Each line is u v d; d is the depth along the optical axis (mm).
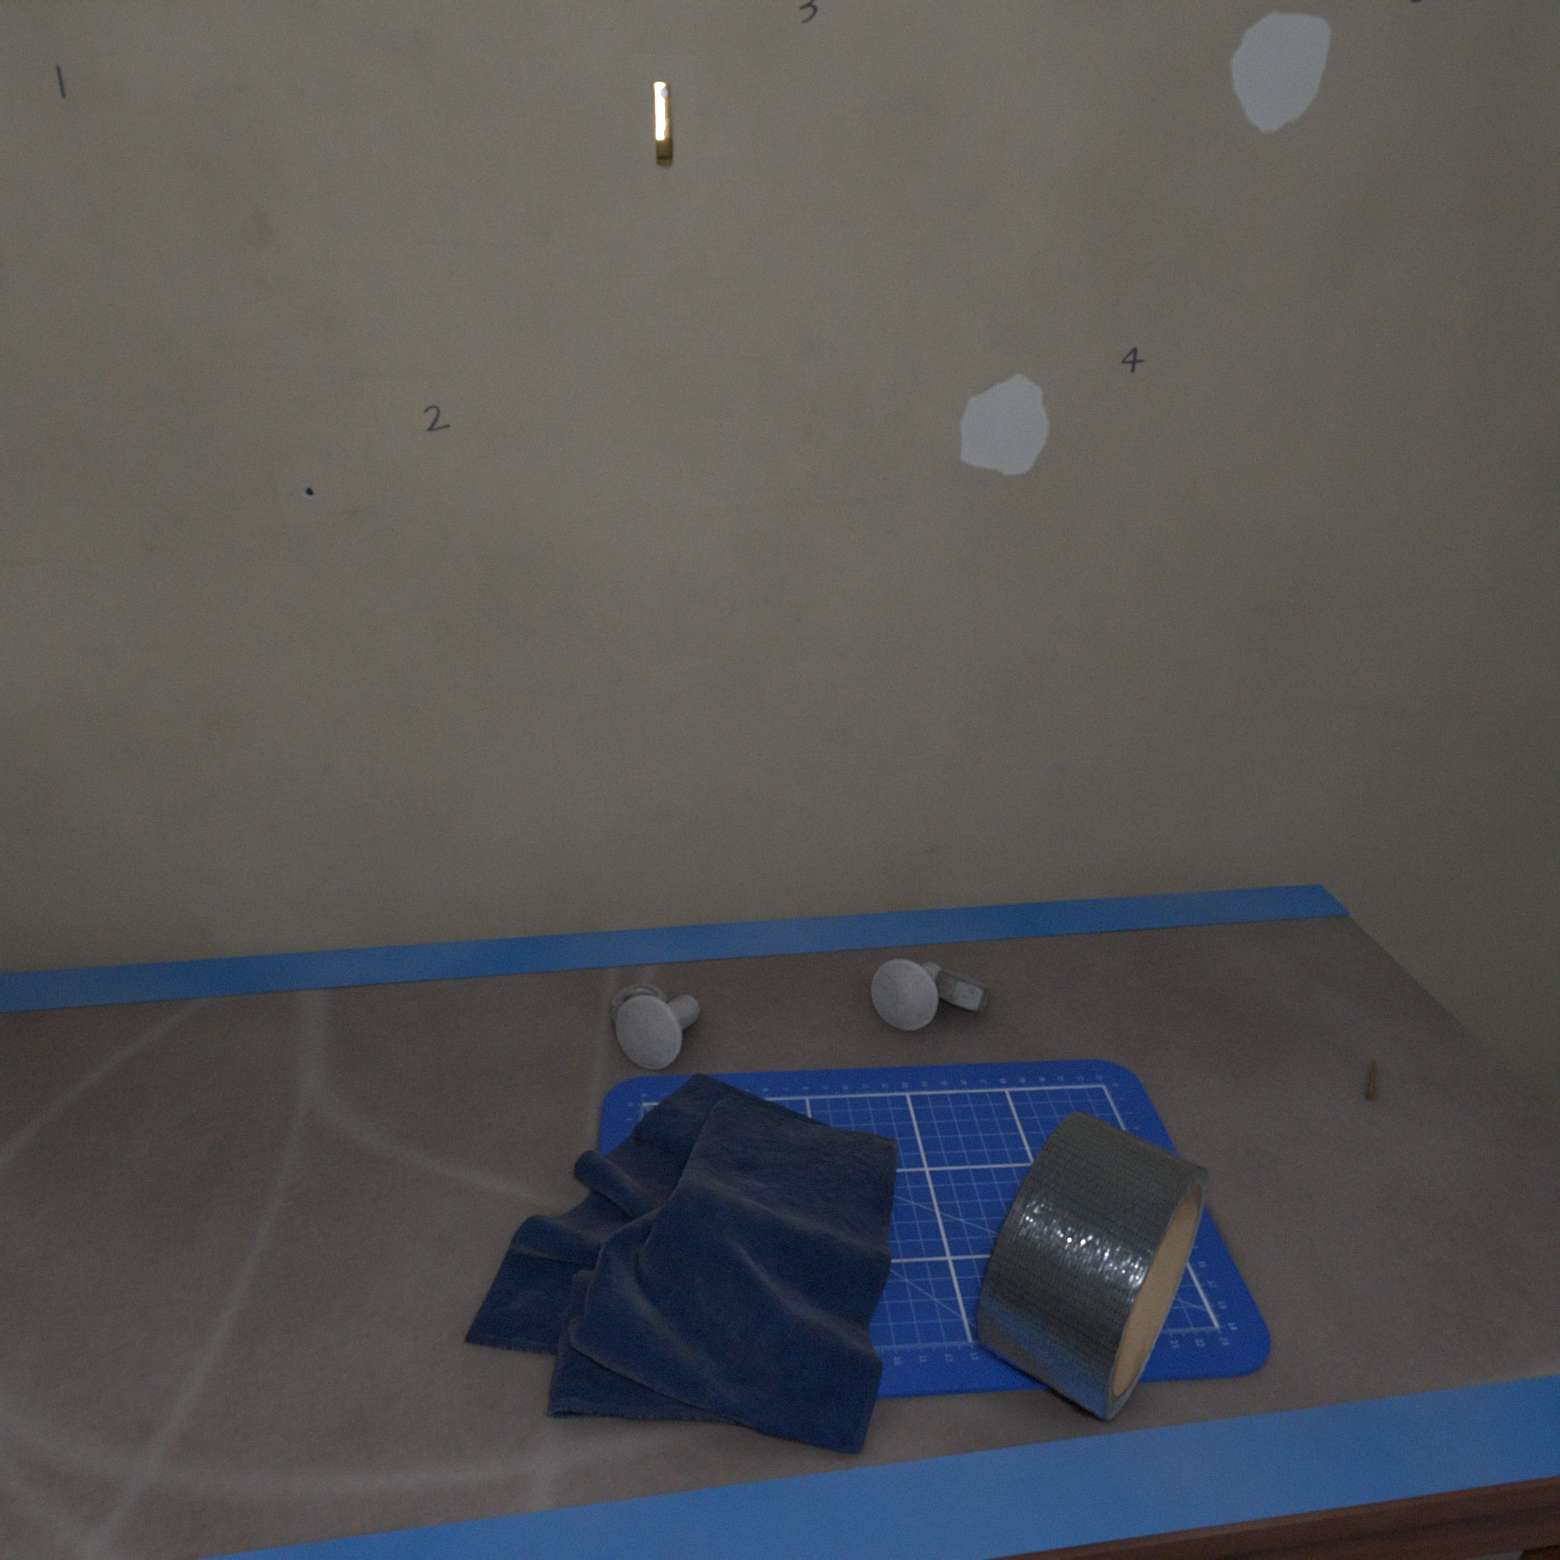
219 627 620
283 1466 418
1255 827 784
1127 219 601
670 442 614
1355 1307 488
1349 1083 610
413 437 593
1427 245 630
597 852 715
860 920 731
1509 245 637
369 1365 453
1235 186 602
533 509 619
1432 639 741
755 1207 476
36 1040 614
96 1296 478
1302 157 601
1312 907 757
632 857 720
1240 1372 457
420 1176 538
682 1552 395
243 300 555
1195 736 745
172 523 594
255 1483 412
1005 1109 582
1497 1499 428
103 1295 478
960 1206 527
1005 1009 657
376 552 616
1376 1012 663
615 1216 513
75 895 675
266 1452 422
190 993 651
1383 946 850
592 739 682
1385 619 729
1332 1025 652
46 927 681
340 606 625
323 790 670
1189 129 586
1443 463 688
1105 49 565
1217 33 569
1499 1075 619
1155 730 739
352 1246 503
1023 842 761
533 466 609
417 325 571
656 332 589
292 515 601
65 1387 442
